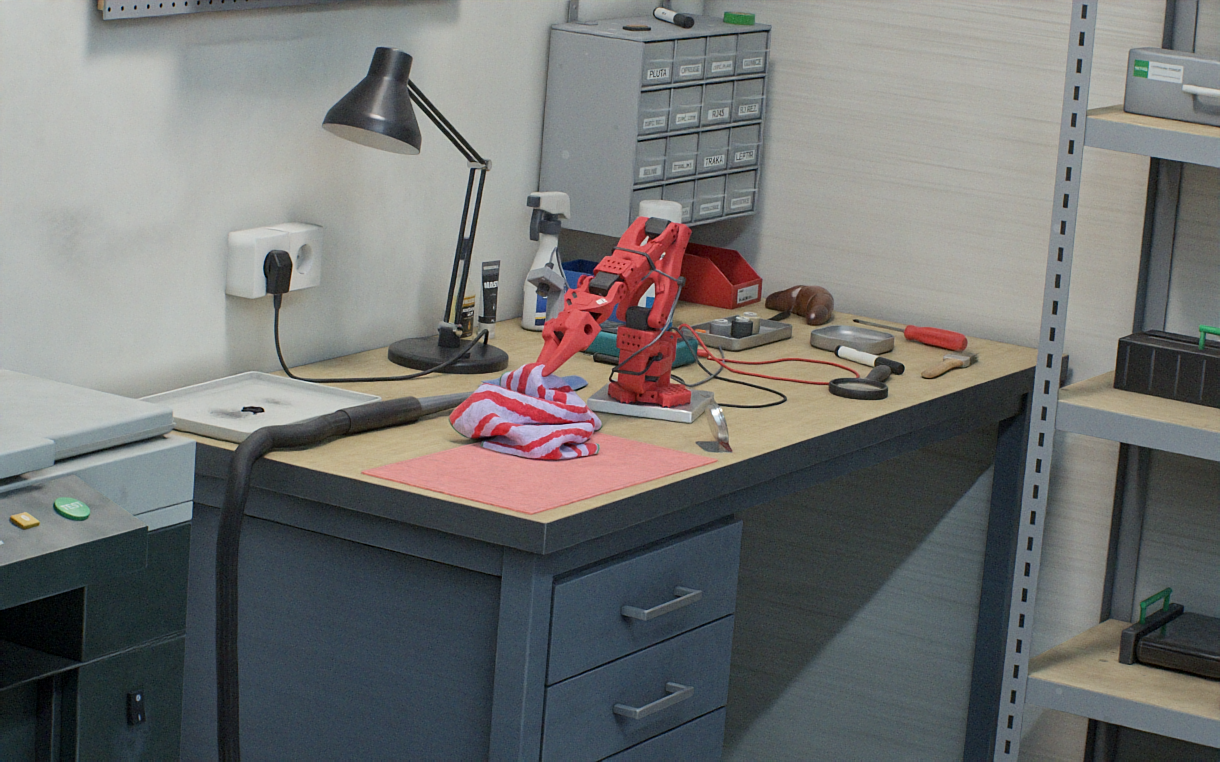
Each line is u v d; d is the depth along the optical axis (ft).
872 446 15.400
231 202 14.558
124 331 14.067
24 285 13.454
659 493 13.477
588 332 14.134
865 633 17.812
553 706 13.234
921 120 17.253
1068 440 17.059
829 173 17.568
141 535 9.975
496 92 16.230
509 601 13.006
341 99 14.637
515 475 13.427
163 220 14.167
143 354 14.205
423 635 13.444
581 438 13.824
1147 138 15.248
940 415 15.687
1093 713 15.762
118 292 13.987
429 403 14.288
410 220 15.781
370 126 14.483
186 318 14.422
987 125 17.064
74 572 9.726
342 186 15.257
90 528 9.841
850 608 17.840
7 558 9.483
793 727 18.115
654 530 13.754
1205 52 16.399
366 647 13.599
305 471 13.312
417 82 15.634
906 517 17.597
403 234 15.750
